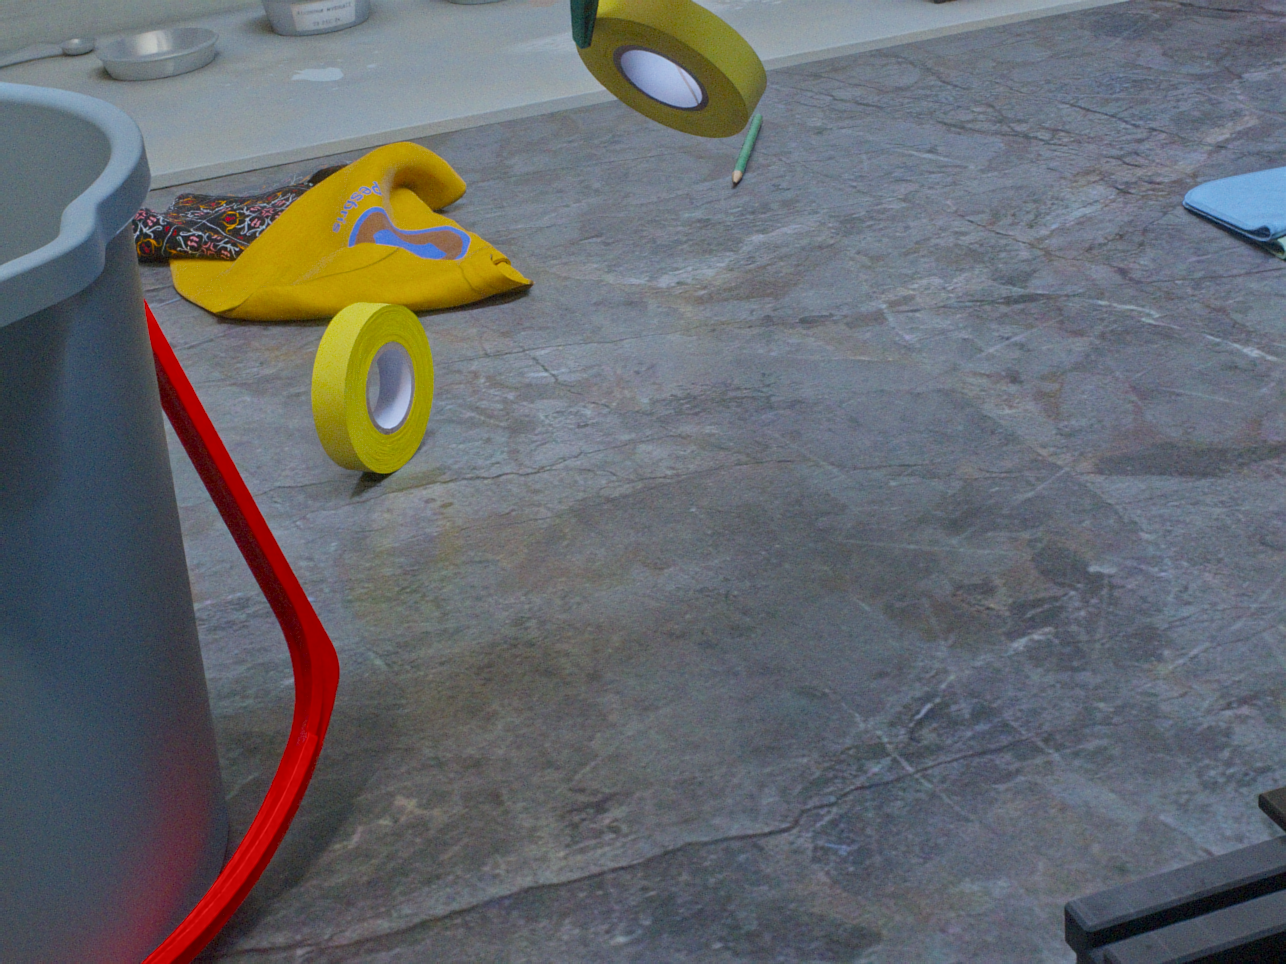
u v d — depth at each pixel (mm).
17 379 611
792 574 935
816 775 793
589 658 889
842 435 1058
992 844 743
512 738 840
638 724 839
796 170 1445
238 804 819
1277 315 1133
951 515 968
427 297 1264
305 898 759
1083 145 1426
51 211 782
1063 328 1149
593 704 856
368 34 2034
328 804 812
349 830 795
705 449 1061
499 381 1169
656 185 1449
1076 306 1174
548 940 722
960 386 1095
